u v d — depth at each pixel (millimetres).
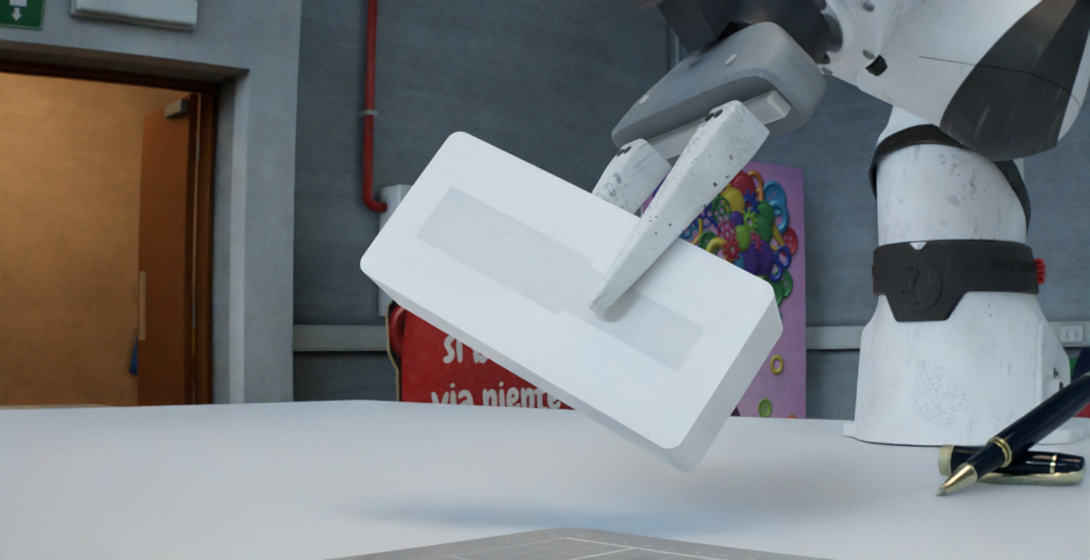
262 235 4955
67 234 6642
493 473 618
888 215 790
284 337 5032
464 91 5926
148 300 5469
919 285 759
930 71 550
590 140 6558
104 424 998
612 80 6690
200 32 4720
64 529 390
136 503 470
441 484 565
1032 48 519
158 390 5374
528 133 6232
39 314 6512
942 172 755
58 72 4583
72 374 6665
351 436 889
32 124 6454
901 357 772
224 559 347
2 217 6331
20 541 359
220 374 5056
